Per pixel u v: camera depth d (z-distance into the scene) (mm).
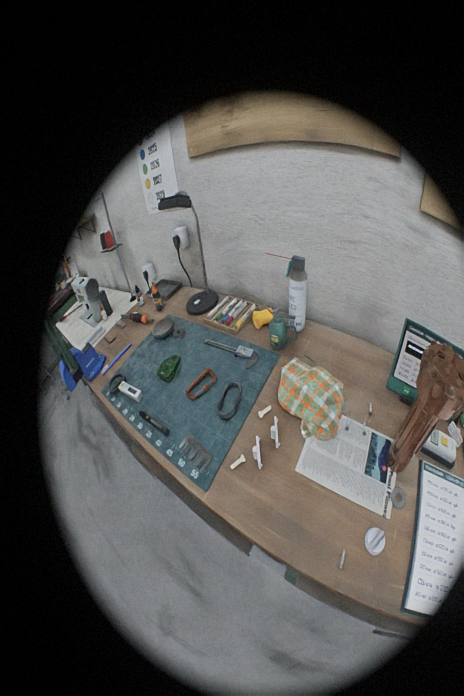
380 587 341
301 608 993
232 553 1178
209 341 762
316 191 542
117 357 766
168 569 1113
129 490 1391
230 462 516
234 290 945
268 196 619
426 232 438
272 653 865
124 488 1398
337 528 418
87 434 1674
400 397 585
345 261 631
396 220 471
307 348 722
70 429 1713
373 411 571
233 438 548
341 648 844
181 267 1018
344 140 402
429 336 498
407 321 523
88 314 1347
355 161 434
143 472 1473
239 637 917
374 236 535
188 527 1263
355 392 611
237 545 503
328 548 398
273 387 637
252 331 788
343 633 889
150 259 1095
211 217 764
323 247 641
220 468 509
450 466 442
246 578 1098
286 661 836
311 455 513
